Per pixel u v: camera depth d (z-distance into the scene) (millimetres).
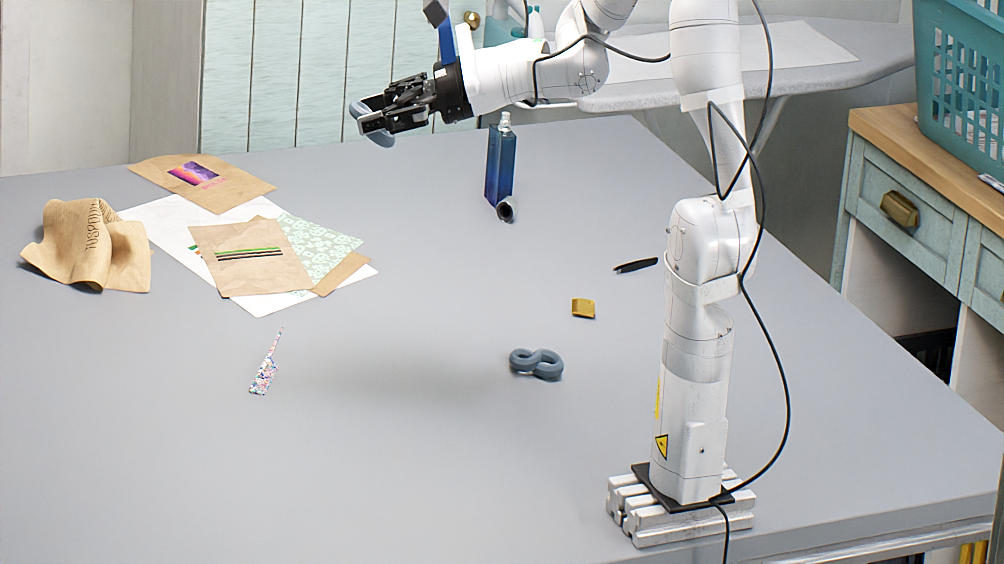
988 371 3862
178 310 3141
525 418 2917
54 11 4118
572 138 3826
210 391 2932
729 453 2866
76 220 3250
